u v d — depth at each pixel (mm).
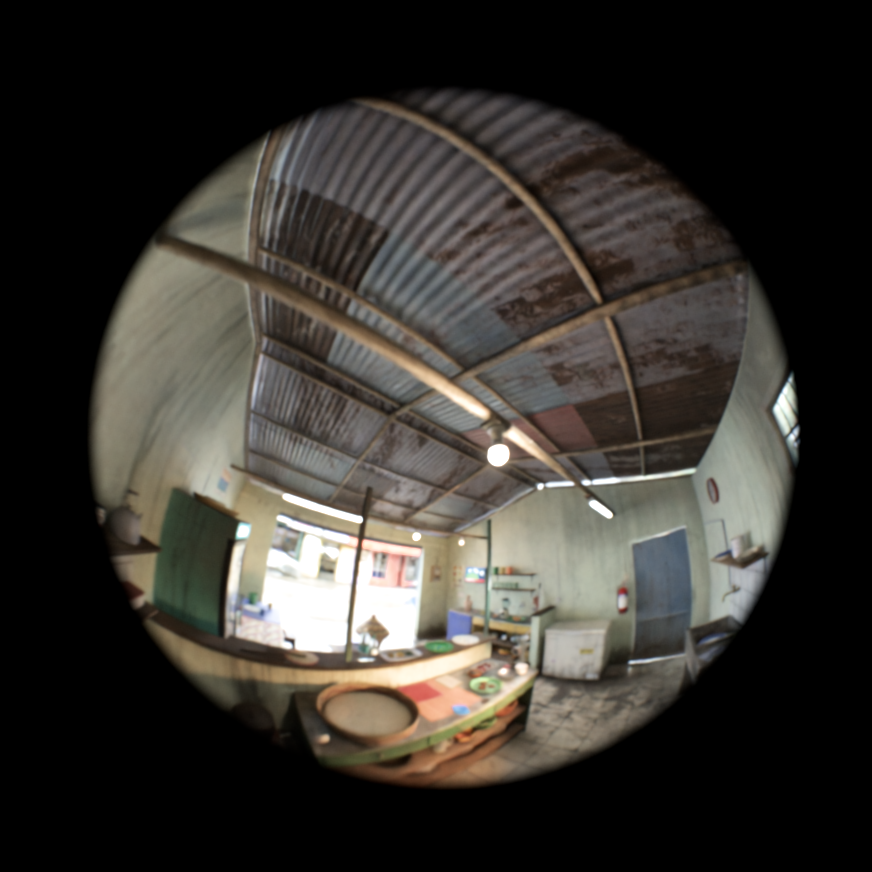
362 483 3166
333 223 573
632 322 694
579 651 1463
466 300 940
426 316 1091
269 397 1879
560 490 3477
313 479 2977
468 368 1312
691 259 246
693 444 1281
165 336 322
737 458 546
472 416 2080
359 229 614
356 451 2656
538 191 356
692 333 524
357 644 2233
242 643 491
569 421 1696
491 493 3866
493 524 4326
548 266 642
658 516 1923
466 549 4563
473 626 2924
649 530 1956
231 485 1980
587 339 911
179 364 502
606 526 2541
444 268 776
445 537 5170
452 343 1246
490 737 515
